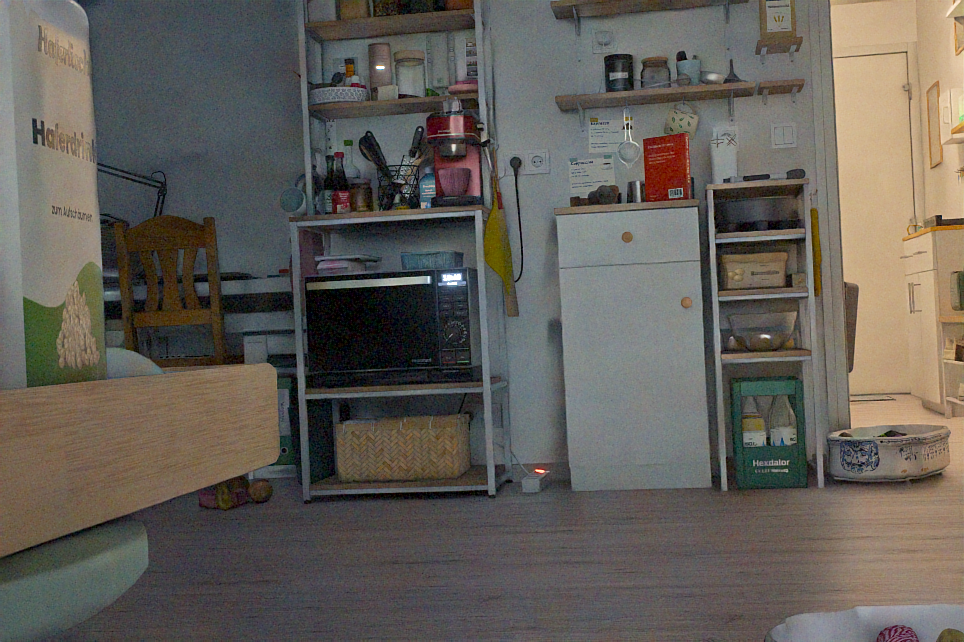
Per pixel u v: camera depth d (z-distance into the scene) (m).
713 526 3.209
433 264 4.048
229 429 0.520
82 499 0.393
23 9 0.408
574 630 2.186
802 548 2.850
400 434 4.035
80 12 0.453
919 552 2.740
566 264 3.946
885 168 7.890
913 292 6.430
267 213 5.493
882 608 1.620
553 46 4.332
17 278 0.402
